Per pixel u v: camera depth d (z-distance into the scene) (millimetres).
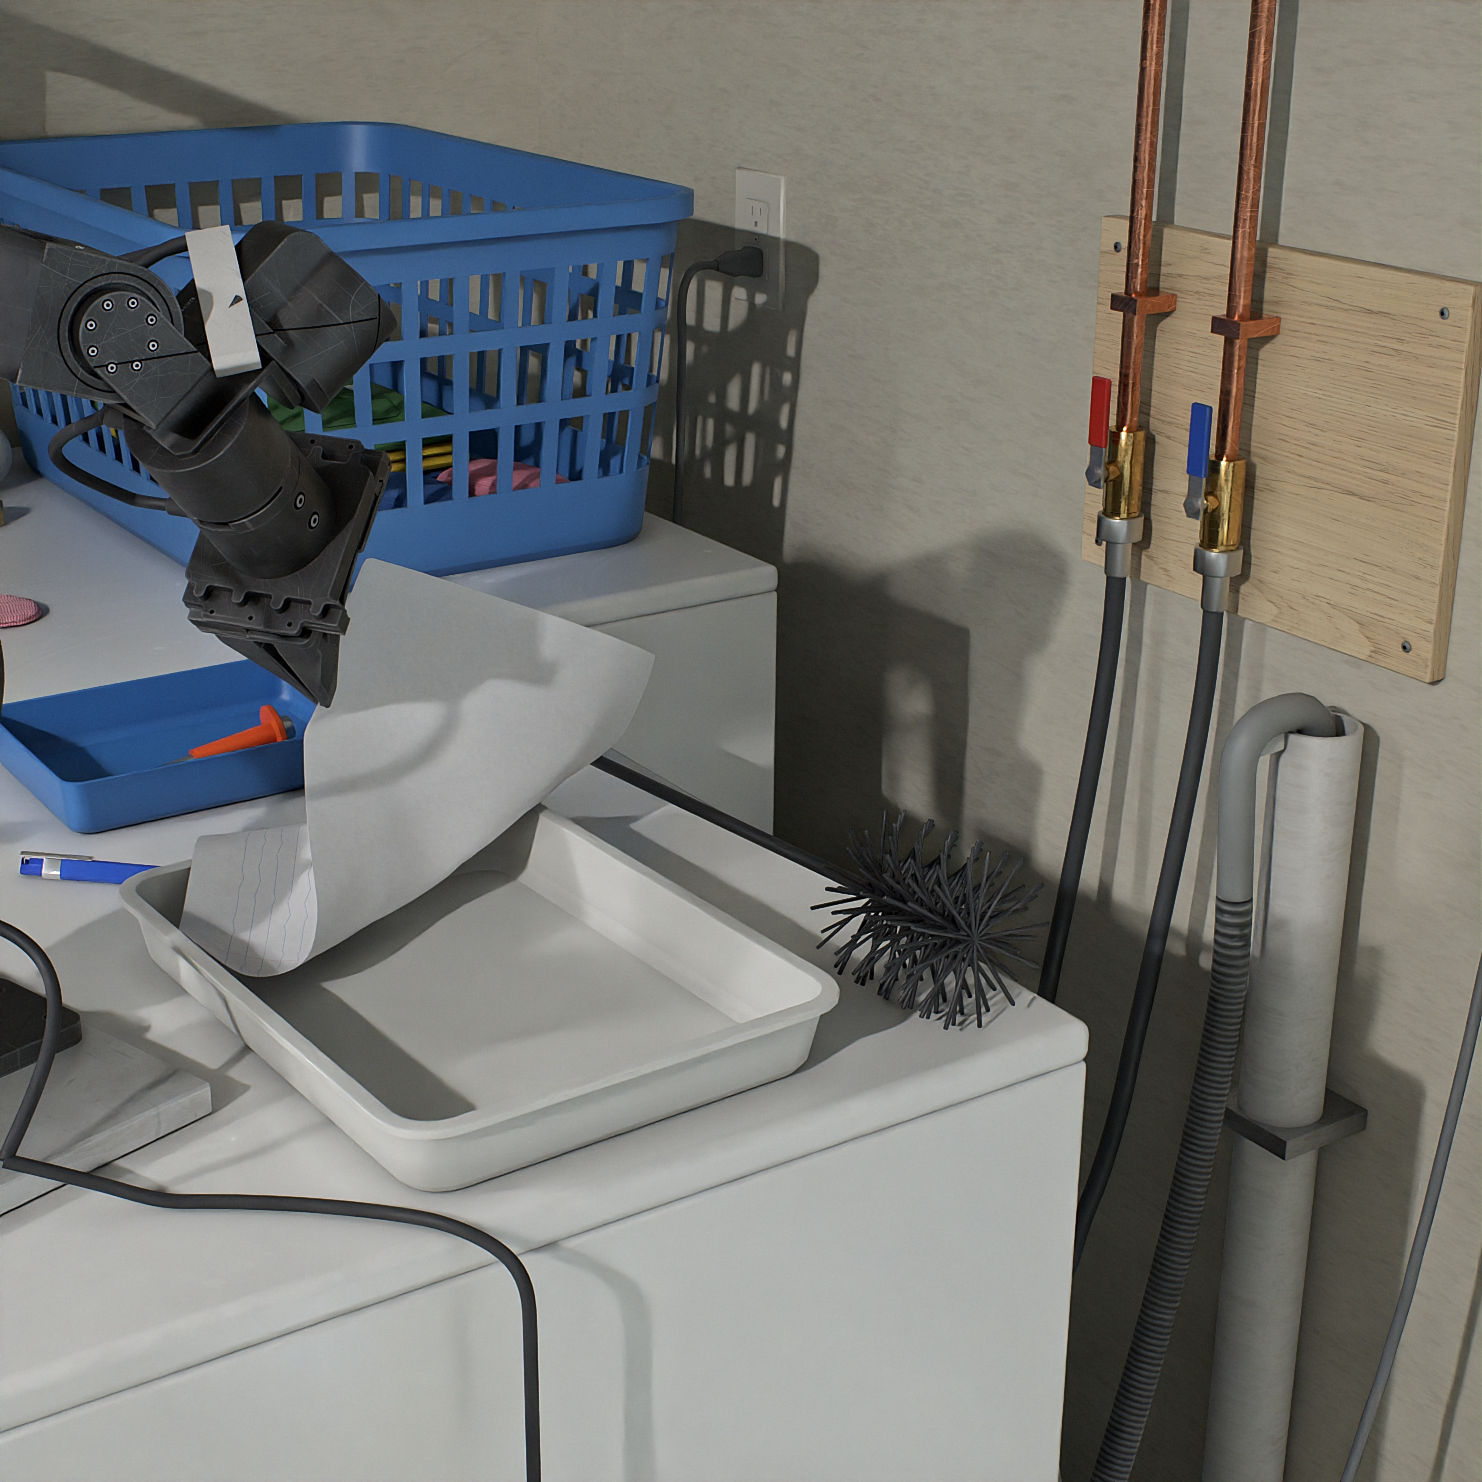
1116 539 1737
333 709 1191
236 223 2280
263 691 1529
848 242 2033
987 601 1968
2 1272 935
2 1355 884
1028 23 1796
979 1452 1188
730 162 2156
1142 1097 1923
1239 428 1636
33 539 1899
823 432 2116
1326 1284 1786
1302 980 1650
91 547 1879
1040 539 1897
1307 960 1645
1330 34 1559
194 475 1007
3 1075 1049
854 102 1989
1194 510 1638
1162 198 1714
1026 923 2006
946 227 1921
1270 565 1669
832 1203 1077
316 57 2275
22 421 2073
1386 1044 1689
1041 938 1993
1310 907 1631
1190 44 1663
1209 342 1677
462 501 1794
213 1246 953
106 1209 978
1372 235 1562
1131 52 1712
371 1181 1000
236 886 1204
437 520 1788
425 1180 983
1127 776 1864
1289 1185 1708
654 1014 1138
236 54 2231
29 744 1451
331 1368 947
